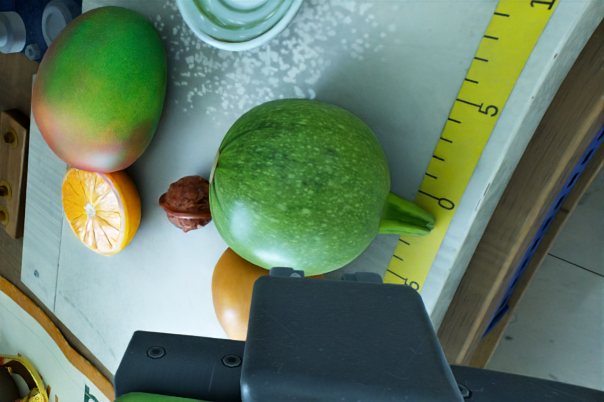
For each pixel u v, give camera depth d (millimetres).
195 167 409
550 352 1020
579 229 951
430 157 290
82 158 388
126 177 436
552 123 283
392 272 317
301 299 113
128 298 502
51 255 587
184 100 403
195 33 353
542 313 1012
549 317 1007
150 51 357
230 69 368
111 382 616
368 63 302
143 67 356
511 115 262
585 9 240
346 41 309
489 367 1091
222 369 129
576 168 696
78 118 369
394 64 293
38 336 718
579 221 948
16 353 775
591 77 271
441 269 298
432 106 284
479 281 321
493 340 867
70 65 364
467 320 330
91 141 376
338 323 105
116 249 440
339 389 90
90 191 442
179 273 445
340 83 316
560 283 985
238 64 363
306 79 330
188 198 379
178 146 417
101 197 434
